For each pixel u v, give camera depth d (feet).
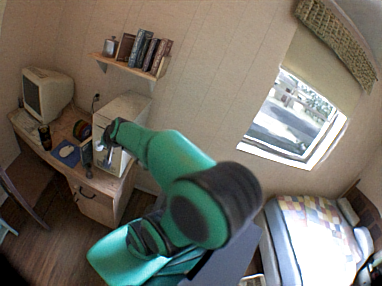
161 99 3.353
